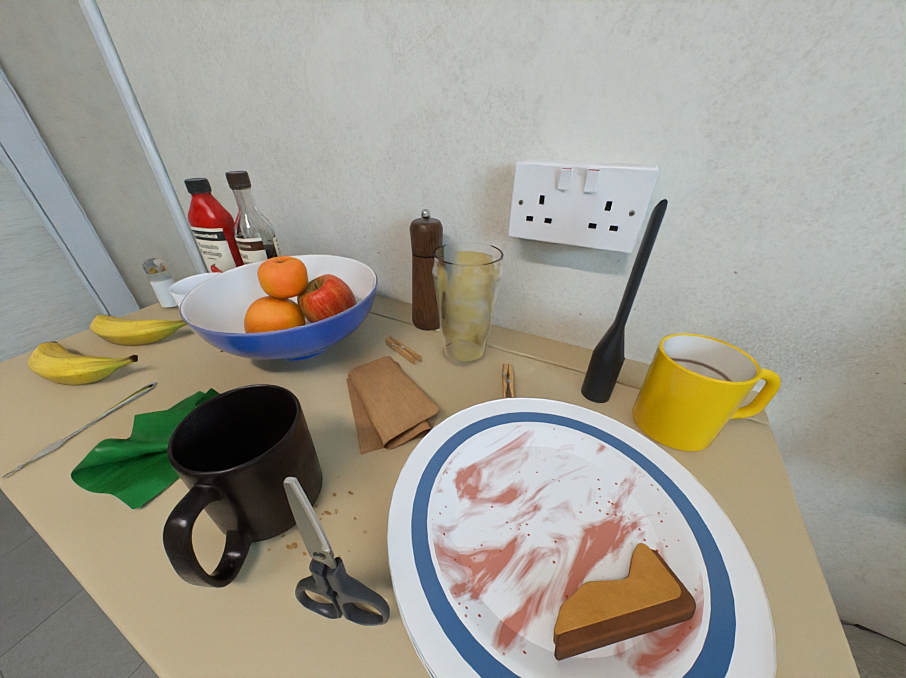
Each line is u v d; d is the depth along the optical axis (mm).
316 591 201
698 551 241
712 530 250
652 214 293
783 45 280
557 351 492
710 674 187
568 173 360
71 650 791
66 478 324
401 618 232
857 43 263
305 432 268
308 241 669
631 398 410
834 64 273
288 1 454
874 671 418
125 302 1564
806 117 293
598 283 446
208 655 217
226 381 441
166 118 687
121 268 1580
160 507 299
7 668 766
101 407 403
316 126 530
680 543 249
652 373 341
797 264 343
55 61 1253
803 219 325
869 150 286
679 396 315
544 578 237
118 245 1549
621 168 341
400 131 470
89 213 1438
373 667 211
